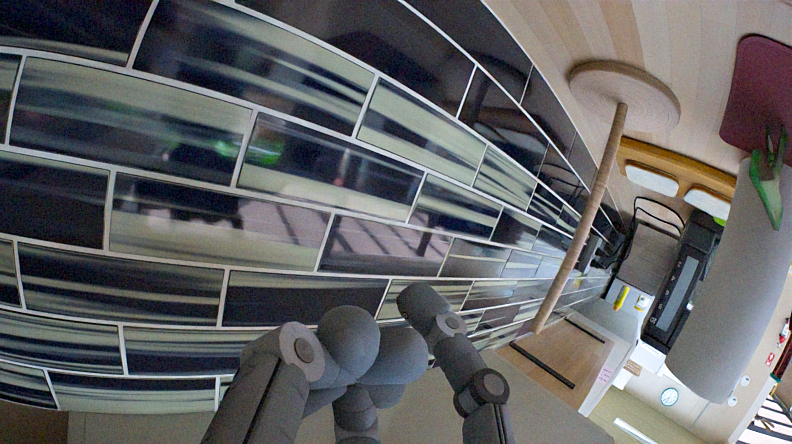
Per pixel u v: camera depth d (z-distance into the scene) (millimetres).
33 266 102
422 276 336
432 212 305
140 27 106
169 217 160
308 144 201
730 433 1387
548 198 476
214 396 226
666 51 160
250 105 168
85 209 122
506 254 447
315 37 172
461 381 111
